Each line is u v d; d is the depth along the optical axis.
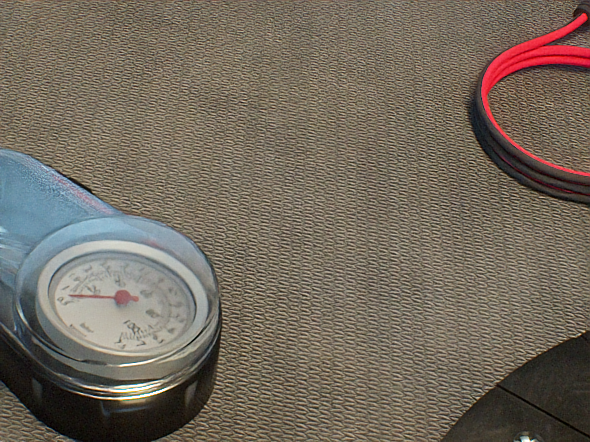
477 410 0.422
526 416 0.422
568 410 0.425
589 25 0.578
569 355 0.440
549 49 0.557
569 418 0.423
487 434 0.416
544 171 0.506
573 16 0.580
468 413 0.421
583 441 0.417
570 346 0.443
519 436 0.419
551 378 0.433
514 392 0.428
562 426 0.422
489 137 0.520
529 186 0.514
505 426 0.418
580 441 0.417
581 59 0.561
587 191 0.507
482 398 0.425
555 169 0.504
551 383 0.432
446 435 0.414
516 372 0.433
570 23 0.570
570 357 0.440
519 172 0.515
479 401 0.424
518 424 0.419
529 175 0.511
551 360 0.438
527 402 0.427
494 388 0.430
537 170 0.510
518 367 0.435
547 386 0.431
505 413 0.422
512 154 0.511
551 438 0.417
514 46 0.549
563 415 0.424
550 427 0.420
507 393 0.429
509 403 0.425
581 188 0.506
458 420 0.418
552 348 0.442
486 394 0.426
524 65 0.558
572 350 0.442
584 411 0.425
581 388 0.432
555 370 0.436
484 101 0.526
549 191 0.511
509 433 0.417
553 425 0.421
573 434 0.420
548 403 0.426
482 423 0.418
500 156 0.519
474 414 0.420
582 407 0.426
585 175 0.503
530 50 0.555
